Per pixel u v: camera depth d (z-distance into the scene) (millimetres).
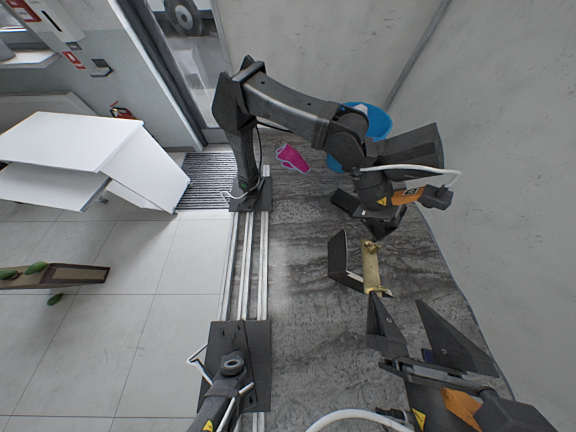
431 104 599
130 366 1003
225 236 1421
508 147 396
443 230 569
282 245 599
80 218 1538
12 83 1285
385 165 241
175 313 1140
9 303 1188
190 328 1095
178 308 1155
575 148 307
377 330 249
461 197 507
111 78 1260
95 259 1341
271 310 498
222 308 482
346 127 218
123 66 1190
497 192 423
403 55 660
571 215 313
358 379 417
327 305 501
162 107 1472
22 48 1146
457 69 508
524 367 375
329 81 740
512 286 395
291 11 542
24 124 1071
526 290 373
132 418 893
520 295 384
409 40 618
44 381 974
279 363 436
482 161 448
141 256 1347
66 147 947
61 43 1073
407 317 481
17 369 1004
